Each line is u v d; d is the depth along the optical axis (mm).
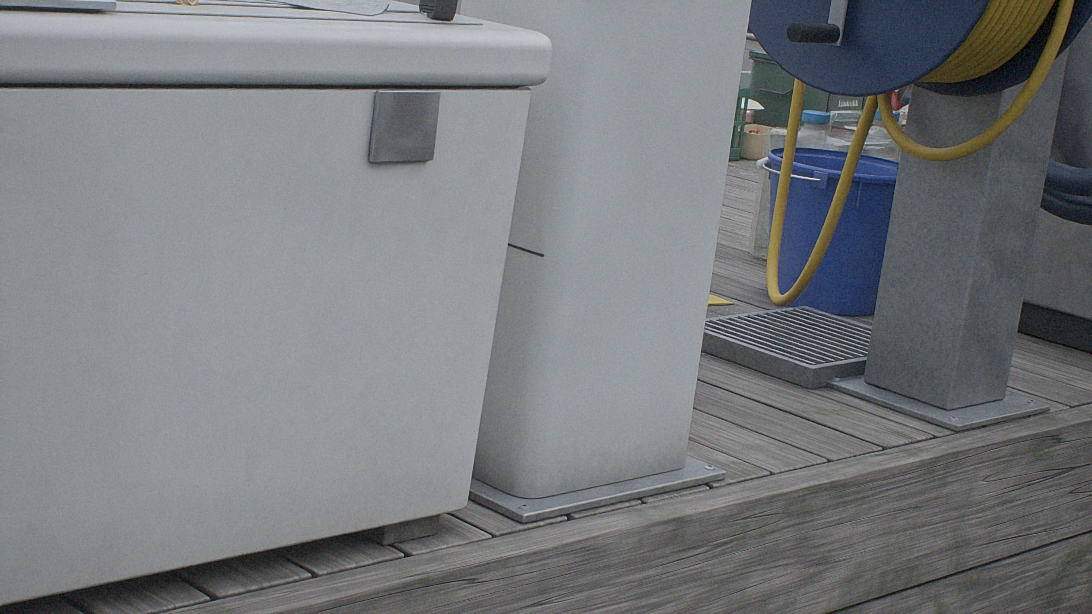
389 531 2048
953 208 2803
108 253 1680
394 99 1855
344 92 1817
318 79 1790
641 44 2153
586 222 2161
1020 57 2663
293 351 1861
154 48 1653
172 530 1816
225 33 1704
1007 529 2846
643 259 2247
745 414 2731
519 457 2209
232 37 1709
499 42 1940
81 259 1663
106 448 1736
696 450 2528
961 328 2811
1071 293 3380
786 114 5403
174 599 1845
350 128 1835
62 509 1721
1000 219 2807
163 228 1714
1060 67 2819
